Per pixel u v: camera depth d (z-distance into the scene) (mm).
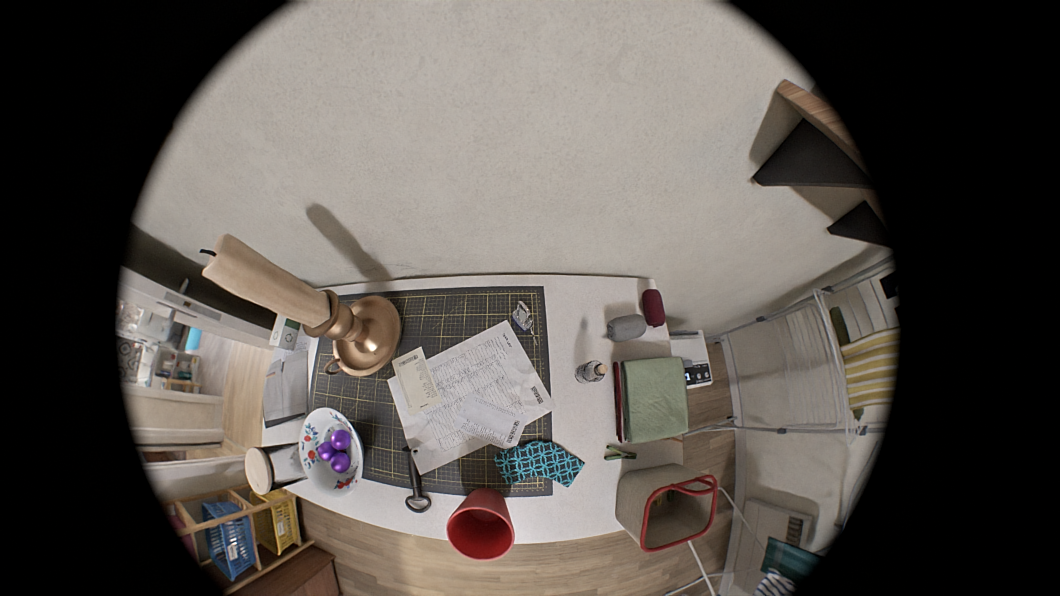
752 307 657
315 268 414
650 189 247
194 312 238
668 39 65
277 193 197
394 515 299
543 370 400
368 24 58
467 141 199
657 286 542
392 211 294
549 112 164
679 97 115
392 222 318
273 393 367
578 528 292
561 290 460
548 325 433
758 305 630
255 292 146
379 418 366
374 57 89
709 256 376
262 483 182
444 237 370
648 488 244
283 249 322
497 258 442
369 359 391
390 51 88
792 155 90
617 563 727
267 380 378
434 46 93
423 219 321
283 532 551
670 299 625
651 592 599
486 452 349
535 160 226
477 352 413
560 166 233
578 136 189
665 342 416
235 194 160
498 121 176
